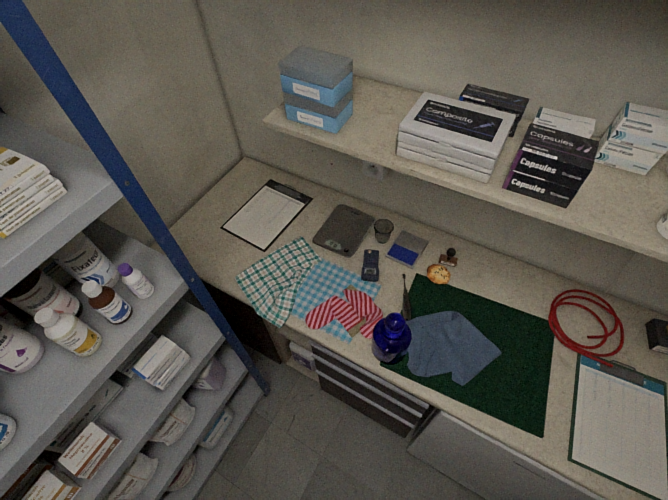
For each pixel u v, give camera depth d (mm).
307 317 1183
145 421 1096
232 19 1164
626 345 1092
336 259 1320
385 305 1203
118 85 1069
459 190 801
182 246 1383
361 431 1794
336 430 1802
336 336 1145
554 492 1049
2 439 728
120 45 1031
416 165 836
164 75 1186
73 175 686
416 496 1630
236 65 1300
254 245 1369
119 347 859
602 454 925
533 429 965
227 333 1273
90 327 842
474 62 891
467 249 1323
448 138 758
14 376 828
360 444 1761
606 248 1079
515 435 963
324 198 1503
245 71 1299
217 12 1173
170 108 1254
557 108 872
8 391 808
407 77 1007
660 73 730
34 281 778
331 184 1516
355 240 1345
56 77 530
